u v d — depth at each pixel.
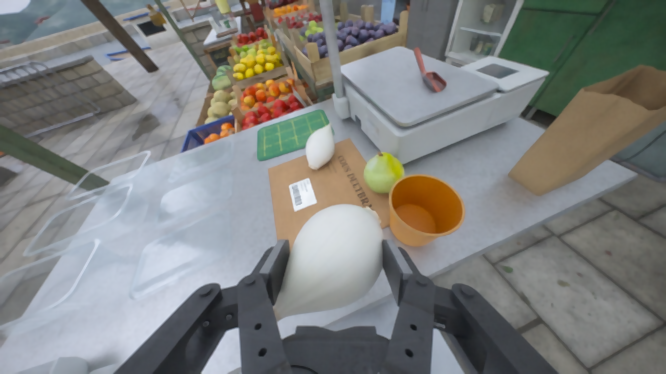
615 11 0.961
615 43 0.996
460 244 0.282
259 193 0.427
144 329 0.288
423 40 2.169
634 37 0.939
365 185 0.380
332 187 0.392
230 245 0.354
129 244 0.402
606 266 0.863
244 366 0.051
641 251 0.874
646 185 1.051
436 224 0.297
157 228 0.416
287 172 0.447
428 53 2.172
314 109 0.626
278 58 1.225
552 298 0.829
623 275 0.833
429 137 0.349
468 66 0.405
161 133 2.681
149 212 0.455
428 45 2.130
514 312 0.823
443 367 0.311
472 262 0.971
